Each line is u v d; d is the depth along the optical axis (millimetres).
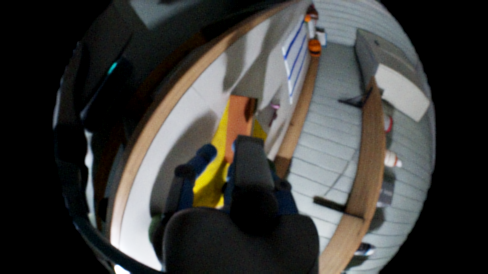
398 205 239
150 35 523
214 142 232
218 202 312
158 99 136
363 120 556
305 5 500
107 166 320
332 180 533
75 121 68
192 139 187
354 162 517
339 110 683
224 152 269
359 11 404
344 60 854
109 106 367
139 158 117
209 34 786
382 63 354
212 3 744
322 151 625
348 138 587
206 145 156
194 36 739
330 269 200
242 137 92
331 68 864
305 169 619
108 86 328
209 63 164
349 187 474
